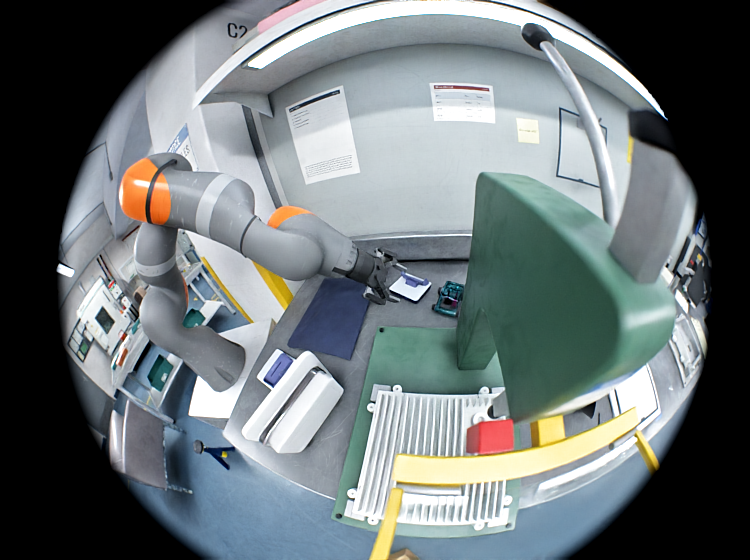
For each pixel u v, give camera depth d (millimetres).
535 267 90
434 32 156
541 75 176
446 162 465
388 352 425
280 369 430
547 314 77
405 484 78
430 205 571
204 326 488
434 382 351
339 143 469
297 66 242
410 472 82
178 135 256
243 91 245
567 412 75
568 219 67
